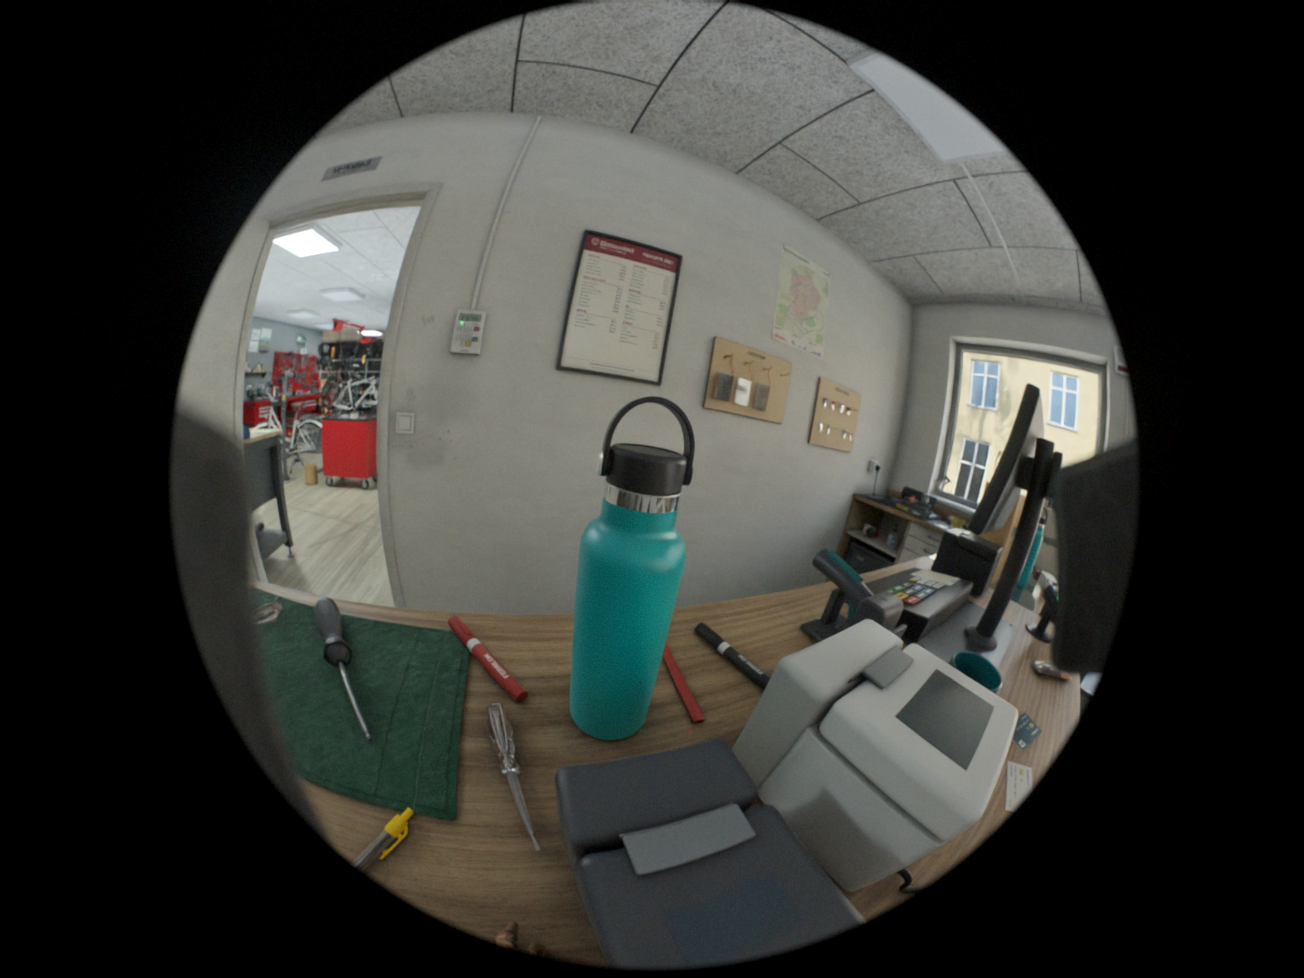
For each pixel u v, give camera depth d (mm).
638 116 841
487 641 323
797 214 1386
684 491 1584
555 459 1323
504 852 106
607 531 200
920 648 190
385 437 1016
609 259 1160
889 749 106
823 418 1789
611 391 1332
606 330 1248
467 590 1315
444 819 112
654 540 197
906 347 2013
